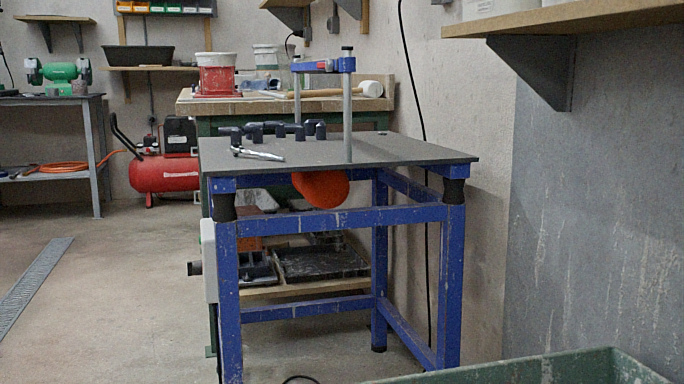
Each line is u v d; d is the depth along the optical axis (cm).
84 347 192.8
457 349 132.8
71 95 356.5
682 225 78.6
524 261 117.3
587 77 95.4
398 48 181.8
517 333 121.8
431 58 157.4
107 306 226.4
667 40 79.2
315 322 209.9
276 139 156.9
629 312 89.4
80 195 412.7
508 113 120.7
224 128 143.3
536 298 114.0
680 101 77.7
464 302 146.8
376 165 116.1
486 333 136.3
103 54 397.9
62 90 354.9
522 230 117.3
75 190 411.1
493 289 131.6
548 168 107.4
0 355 188.2
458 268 128.4
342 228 119.6
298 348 190.3
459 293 129.9
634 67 85.3
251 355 186.0
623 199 89.1
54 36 387.7
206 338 198.2
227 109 169.1
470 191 139.7
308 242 242.8
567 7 69.4
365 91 184.6
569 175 101.5
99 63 398.4
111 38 397.2
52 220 360.2
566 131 101.6
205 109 167.4
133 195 422.5
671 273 81.0
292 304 178.0
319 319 212.4
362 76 208.6
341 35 248.6
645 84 83.4
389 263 203.8
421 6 161.9
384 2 192.0
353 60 110.3
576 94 98.3
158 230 335.0
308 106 175.5
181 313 219.0
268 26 423.7
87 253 293.4
